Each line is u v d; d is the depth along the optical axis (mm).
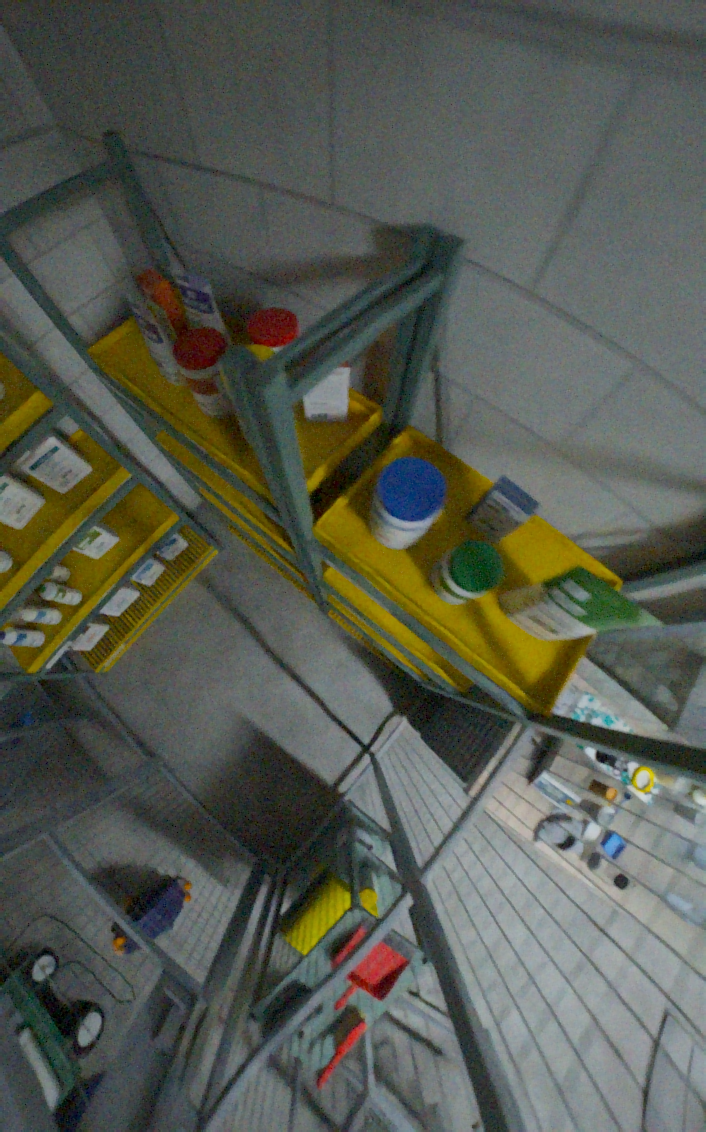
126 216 755
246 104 369
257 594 2131
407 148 321
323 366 349
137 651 2021
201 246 701
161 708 1928
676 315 290
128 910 1435
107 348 840
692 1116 1227
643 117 206
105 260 911
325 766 1855
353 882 1016
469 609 641
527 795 1030
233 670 2000
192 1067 626
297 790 1817
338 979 659
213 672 1994
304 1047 787
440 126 284
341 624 1959
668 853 952
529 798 1027
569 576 448
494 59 227
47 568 1143
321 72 299
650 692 908
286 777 1836
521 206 307
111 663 1954
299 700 1956
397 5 237
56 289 859
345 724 1921
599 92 210
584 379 426
